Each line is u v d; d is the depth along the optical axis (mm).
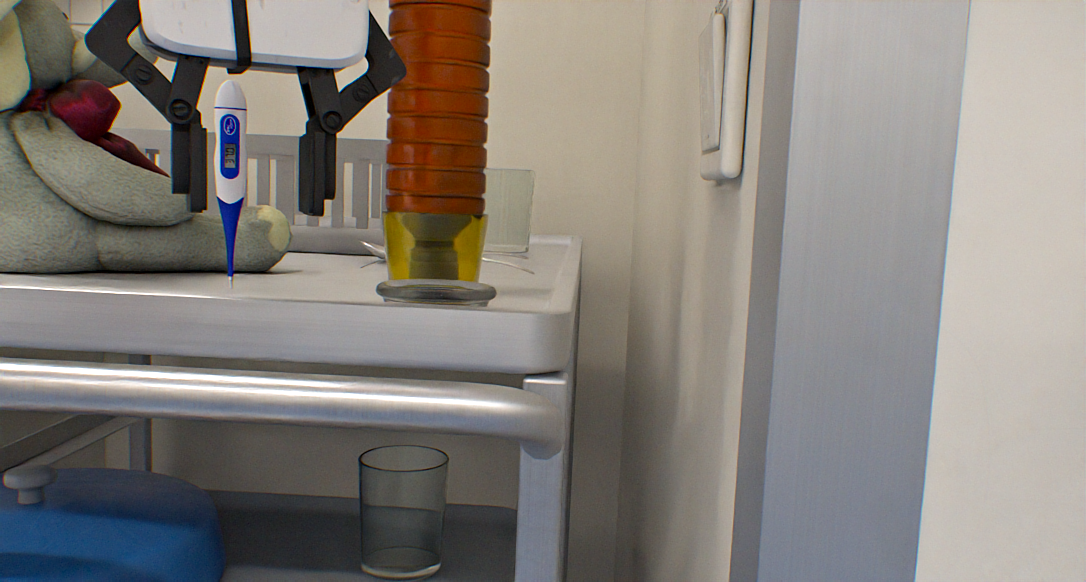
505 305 556
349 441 1337
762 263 318
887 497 296
